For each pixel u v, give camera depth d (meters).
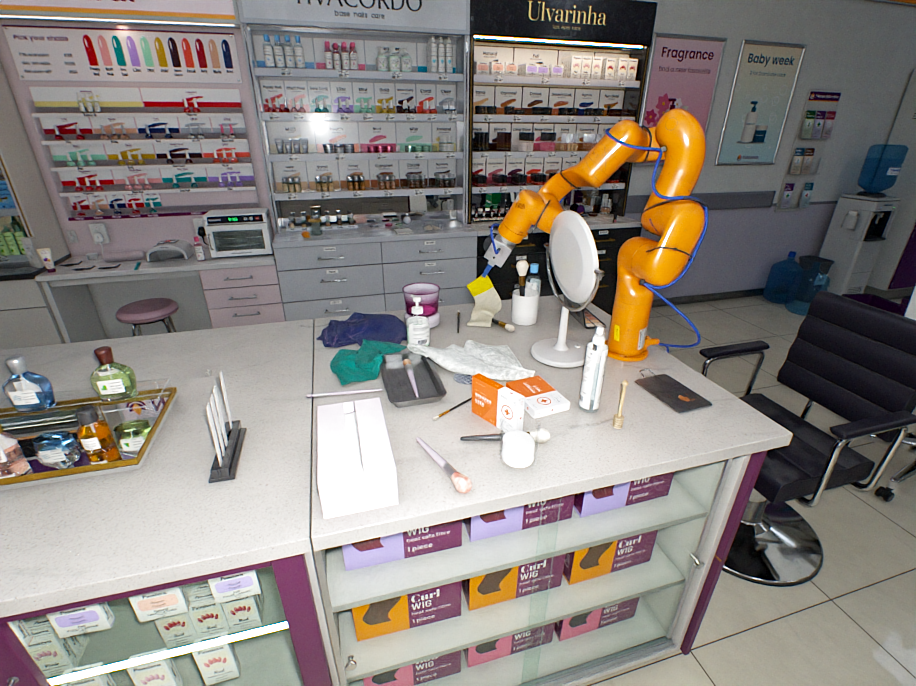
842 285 4.164
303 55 2.471
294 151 2.775
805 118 3.702
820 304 1.691
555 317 1.471
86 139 2.472
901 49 3.713
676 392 1.046
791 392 2.791
